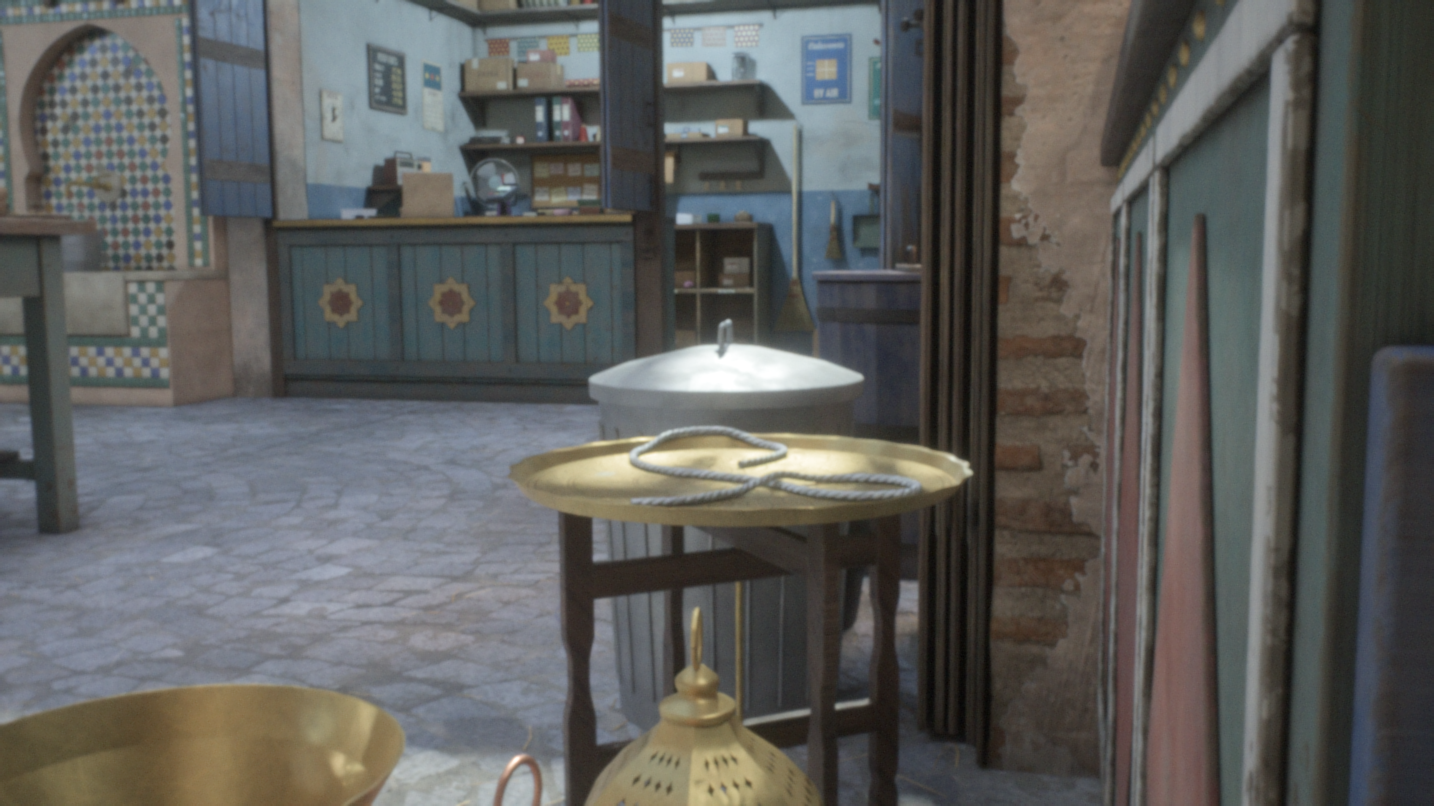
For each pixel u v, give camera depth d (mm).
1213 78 391
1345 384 228
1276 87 263
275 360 6423
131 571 2908
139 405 6127
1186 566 463
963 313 1779
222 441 4964
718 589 1824
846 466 1499
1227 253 398
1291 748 264
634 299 5884
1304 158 253
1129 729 856
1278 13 263
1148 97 888
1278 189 258
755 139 7660
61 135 6616
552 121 8154
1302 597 255
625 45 5437
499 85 8058
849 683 2116
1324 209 242
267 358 6458
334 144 6800
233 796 440
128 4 6303
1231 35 346
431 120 7799
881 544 1494
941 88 1870
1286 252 256
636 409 1829
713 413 1782
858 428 2773
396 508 3608
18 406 6176
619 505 1203
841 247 7849
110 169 6561
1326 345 237
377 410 5902
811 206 7869
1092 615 1701
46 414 3269
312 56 6587
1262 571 267
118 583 2804
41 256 3221
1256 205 335
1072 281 1668
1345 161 225
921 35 5322
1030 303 1685
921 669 1848
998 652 1745
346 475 4155
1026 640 1732
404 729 1927
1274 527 263
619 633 1949
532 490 1286
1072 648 1714
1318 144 250
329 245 6273
